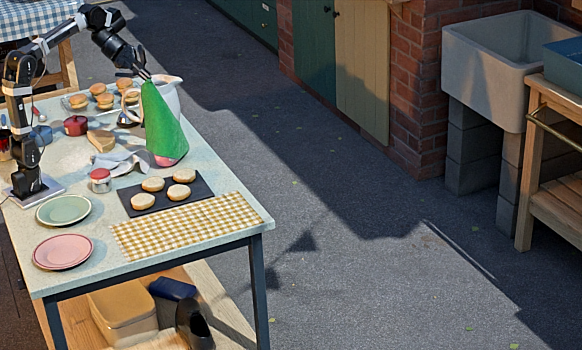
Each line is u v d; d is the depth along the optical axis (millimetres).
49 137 2838
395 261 3488
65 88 4575
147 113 2611
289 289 3353
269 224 2391
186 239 2326
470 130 3737
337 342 3071
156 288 2942
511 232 3568
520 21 3715
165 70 5320
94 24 2514
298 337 3102
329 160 4241
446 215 3771
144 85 2577
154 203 2478
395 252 3543
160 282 2970
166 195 2515
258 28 5489
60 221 2416
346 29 4245
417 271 3423
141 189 2550
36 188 2541
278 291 3344
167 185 2565
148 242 2319
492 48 3709
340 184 4036
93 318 2836
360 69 4220
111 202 2508
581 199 3324
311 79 4789
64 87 4821
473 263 3453
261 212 2433
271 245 3620
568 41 3120
